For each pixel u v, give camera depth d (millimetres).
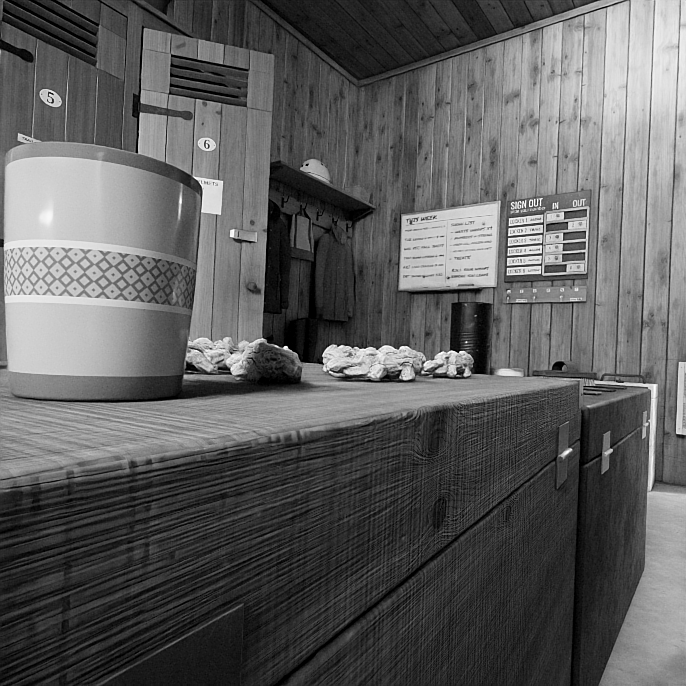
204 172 2078
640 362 3005
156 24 2058
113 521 118
